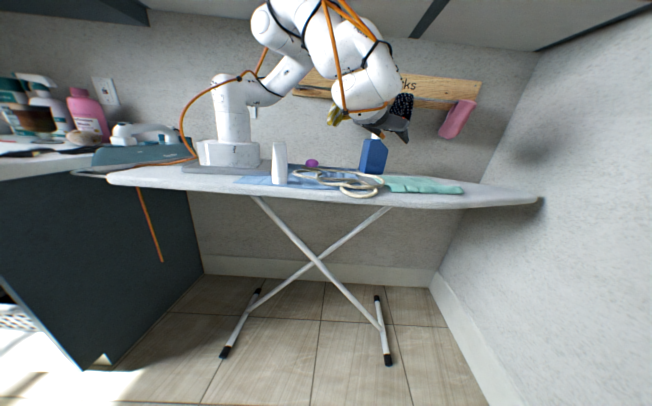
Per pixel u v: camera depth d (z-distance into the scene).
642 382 0.411
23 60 0.746
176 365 0.760
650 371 0.403
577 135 0.587
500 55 0.739
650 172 0.440
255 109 0.816
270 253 1.158
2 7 0.653
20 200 0.468
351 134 0.864
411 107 0.785
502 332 0.735
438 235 1.101
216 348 0.828
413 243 1.126
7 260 0.461
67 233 0.560
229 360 0.791
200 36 0.714
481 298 0.854
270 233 1.096
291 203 1.013
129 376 0.716
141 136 0.851
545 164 0.667
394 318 1.036
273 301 1.069
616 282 0.467
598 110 0.546
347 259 1.178
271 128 0.853
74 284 0.592
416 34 0.683
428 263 1.192
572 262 0.556
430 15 0.569
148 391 0.682
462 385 0.780
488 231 0.868
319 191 0.480
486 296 0.830
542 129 0.694
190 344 0.833
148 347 0.809
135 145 0.576
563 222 0.591
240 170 0.547
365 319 1.015
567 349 0.540
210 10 0.652
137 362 0.758
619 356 0.447
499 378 0.706
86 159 0.568
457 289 1.014
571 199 0.579
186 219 1.008
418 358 0.860
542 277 0.627
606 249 0.492
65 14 0.661
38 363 0.648
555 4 0.479
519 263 0.708
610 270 0.480
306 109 0.820
